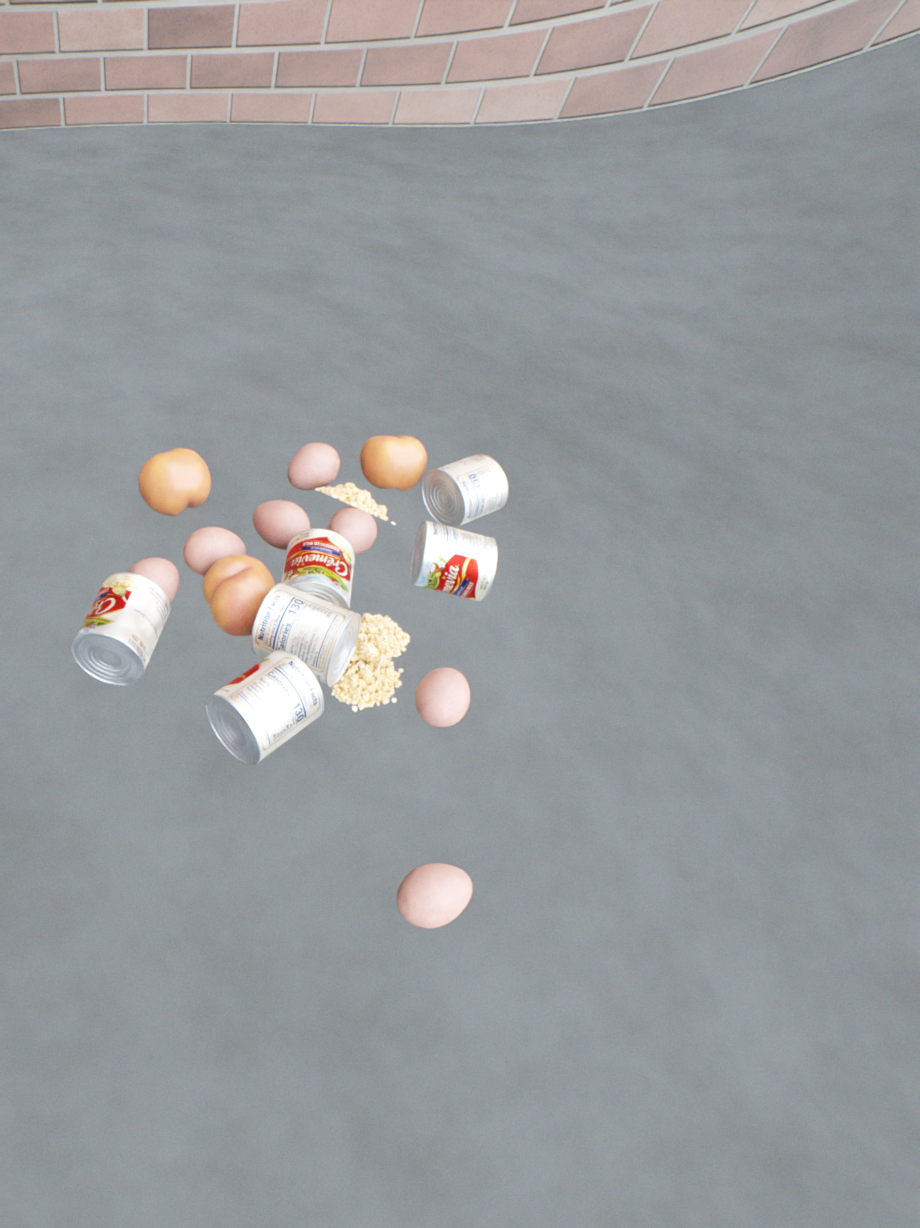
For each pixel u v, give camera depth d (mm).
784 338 1229
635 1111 647
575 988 705
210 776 815
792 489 1040
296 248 1347
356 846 778
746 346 1222
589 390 1144
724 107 1660
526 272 1337
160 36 1545
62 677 871
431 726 837
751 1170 615
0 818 798
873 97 1594
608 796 796
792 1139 625
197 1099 676
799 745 823
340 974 722
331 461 956
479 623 901
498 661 876
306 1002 712
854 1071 651
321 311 1224
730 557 969
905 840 763
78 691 863
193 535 891
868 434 1096
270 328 1191
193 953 735
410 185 1525
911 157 1468
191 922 748
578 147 1624
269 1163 649
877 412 1120
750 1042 668
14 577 938
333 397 1099
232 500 991
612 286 1321
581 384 1152
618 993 700
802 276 1319
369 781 809
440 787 805
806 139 1553
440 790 803
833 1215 597
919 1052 659
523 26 1557
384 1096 671
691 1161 622
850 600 932
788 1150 621
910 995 684
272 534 913
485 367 1159
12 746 834
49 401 1097
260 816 794
